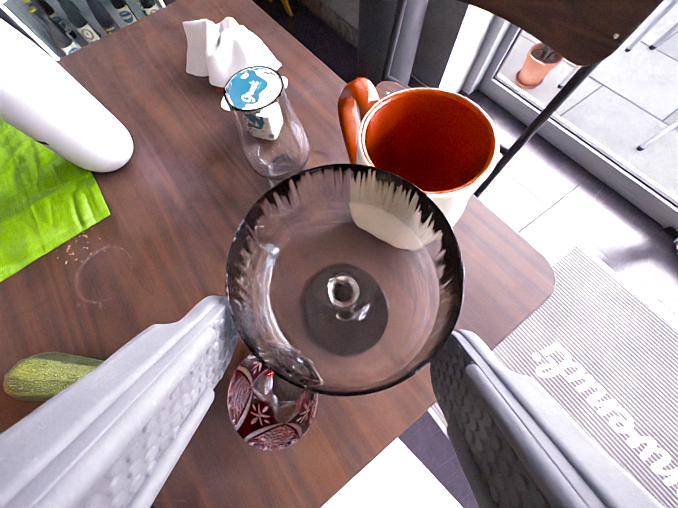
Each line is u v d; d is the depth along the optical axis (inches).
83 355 9.65
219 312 3.23
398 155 9.28
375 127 7.11
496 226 10.18
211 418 8.64
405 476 30.76
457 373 3.20
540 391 2.53
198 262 10.58
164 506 7.93
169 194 11.82
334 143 12.12
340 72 54.97
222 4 16.46
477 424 2.71
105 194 12.08
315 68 13.90
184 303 10.04
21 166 12.99
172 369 2.24
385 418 8.29
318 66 13.94
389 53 27.72
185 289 10.23
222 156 12.34
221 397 8.83
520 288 9.33
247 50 13.15
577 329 35.23
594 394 32.61
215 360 3.23
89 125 10.35
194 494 7.98
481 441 2.61
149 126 13.34
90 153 10.95
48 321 10.19
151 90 14.24
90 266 10.87
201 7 16.52
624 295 36.24
